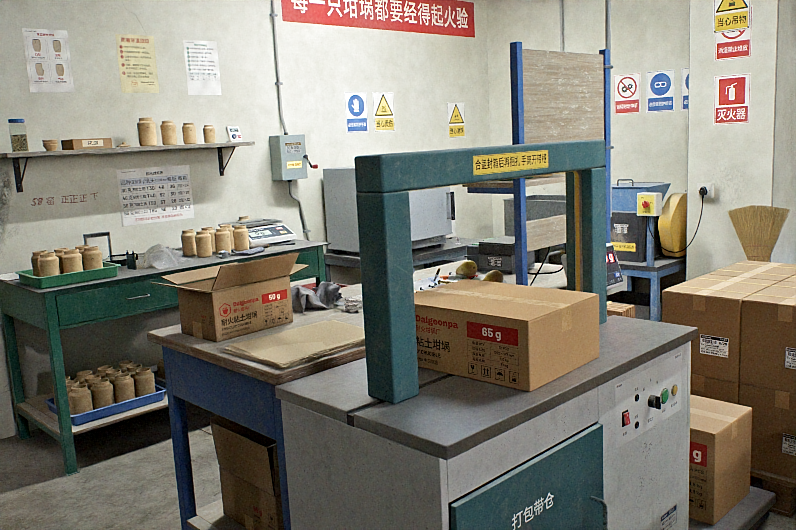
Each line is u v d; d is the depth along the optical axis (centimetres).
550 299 181.6
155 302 335.0
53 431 319.8
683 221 453.4
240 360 194.7
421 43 533.4
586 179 210.1
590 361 184.5
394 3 512.0
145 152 397.5
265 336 213.1
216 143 401.9
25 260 360.1
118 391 336.8
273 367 187.0
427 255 463.2
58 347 307.0
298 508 179.4
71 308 309.3
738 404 261.2
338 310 246.6
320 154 478.8
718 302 259.9
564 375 175.4
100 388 329.7
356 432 158.1
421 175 161.5
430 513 144.9
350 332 212.6
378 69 507.1
